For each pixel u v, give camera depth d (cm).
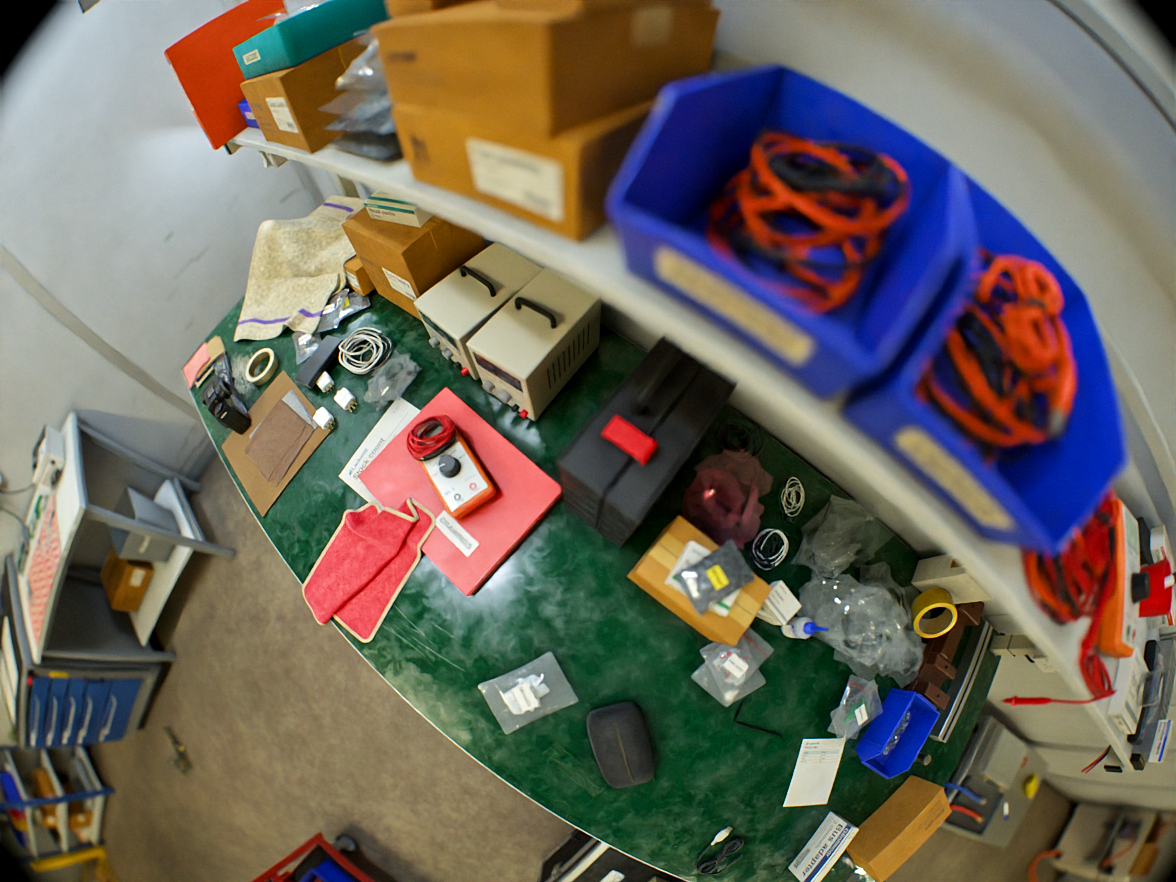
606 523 57.8
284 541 66.1
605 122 21.8
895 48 16.6
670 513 71.8
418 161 29.1
